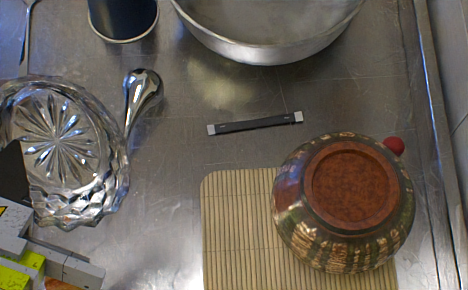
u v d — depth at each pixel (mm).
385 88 737
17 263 341
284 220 571
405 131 715
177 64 752
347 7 752
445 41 675
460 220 611
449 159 636
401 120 720
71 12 782
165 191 688
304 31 760
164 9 783
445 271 625
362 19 776
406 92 735
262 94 735
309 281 645
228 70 748
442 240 632
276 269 650
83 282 359
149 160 702
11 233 342
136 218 676
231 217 673
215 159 702
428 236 666
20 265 331
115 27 742
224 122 721
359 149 569
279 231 589
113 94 736
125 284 648
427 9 710
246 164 700
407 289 644
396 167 572
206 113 725
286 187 570
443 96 686
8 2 789
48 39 767
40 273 351
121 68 750
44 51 760
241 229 668
